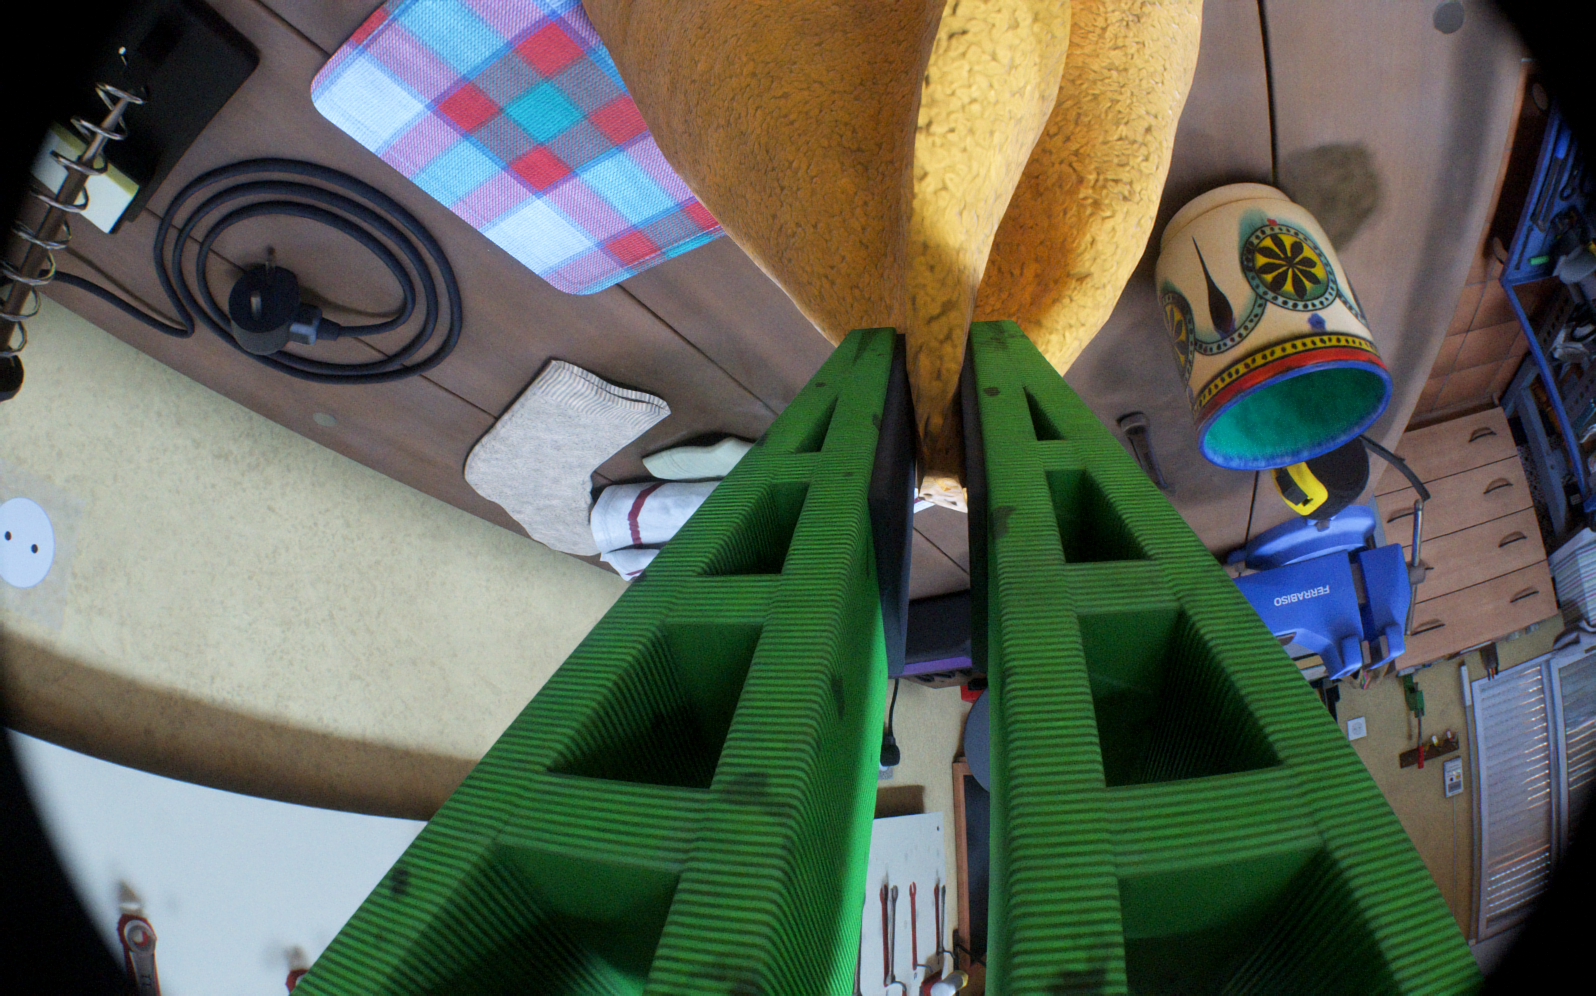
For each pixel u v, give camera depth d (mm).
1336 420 257
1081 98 68
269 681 369
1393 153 216
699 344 354
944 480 60
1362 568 589
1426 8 147
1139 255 70
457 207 251
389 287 294
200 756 308
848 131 77
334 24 167
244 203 228
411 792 445
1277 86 201
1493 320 1659
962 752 1519
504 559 585
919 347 54
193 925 235
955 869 1350
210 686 329
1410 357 353
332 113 197
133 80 132
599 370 370
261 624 374
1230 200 246
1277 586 626
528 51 192
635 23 116
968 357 57
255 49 165
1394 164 221
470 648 531
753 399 401
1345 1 159
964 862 1357
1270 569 638
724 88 91
